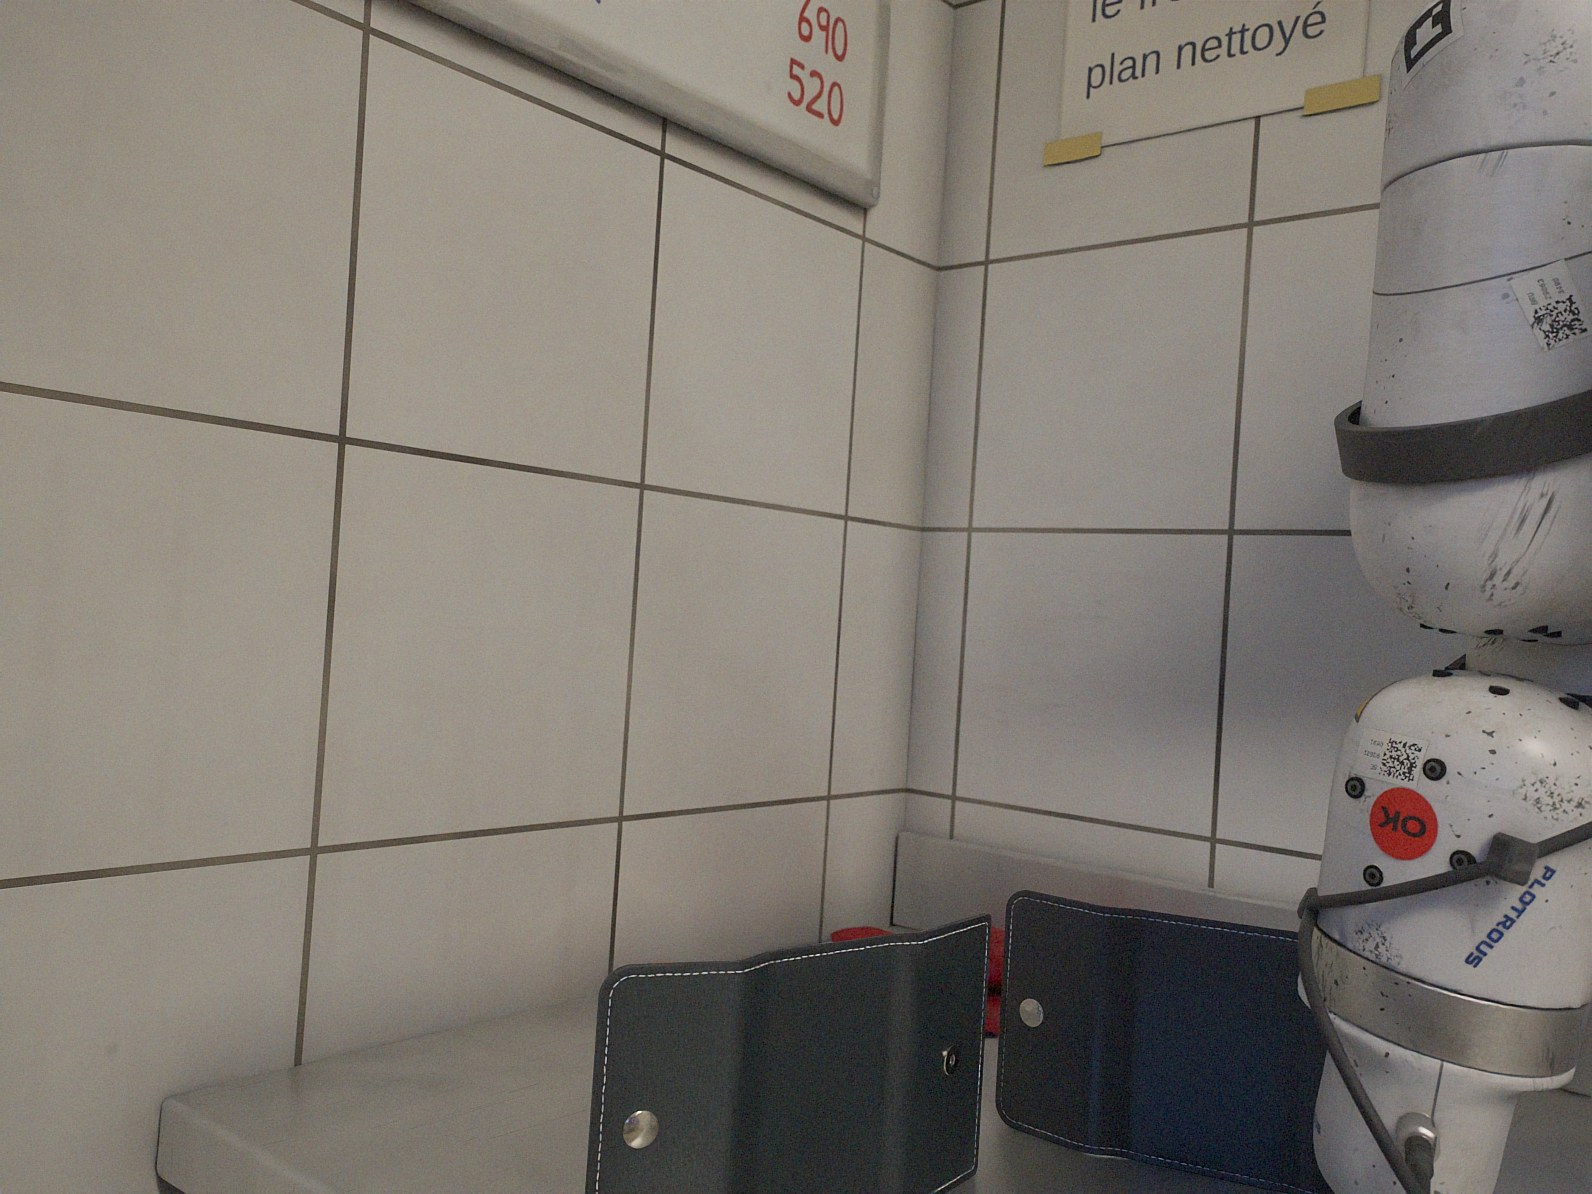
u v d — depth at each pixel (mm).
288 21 639
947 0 1043
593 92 780
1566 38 382
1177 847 901
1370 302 840
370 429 679
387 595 690
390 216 683
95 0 575
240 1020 640
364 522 678
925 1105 537
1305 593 856
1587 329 380
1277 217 880
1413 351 403
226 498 624
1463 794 385
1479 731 387
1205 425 903
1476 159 392
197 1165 584
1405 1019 394
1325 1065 434
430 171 700
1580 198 381
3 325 552
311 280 652
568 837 787
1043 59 997
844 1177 511
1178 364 918
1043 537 977
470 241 720
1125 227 948
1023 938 630
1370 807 406
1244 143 897
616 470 804
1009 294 1005
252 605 636
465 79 714
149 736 602
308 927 664
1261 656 872
